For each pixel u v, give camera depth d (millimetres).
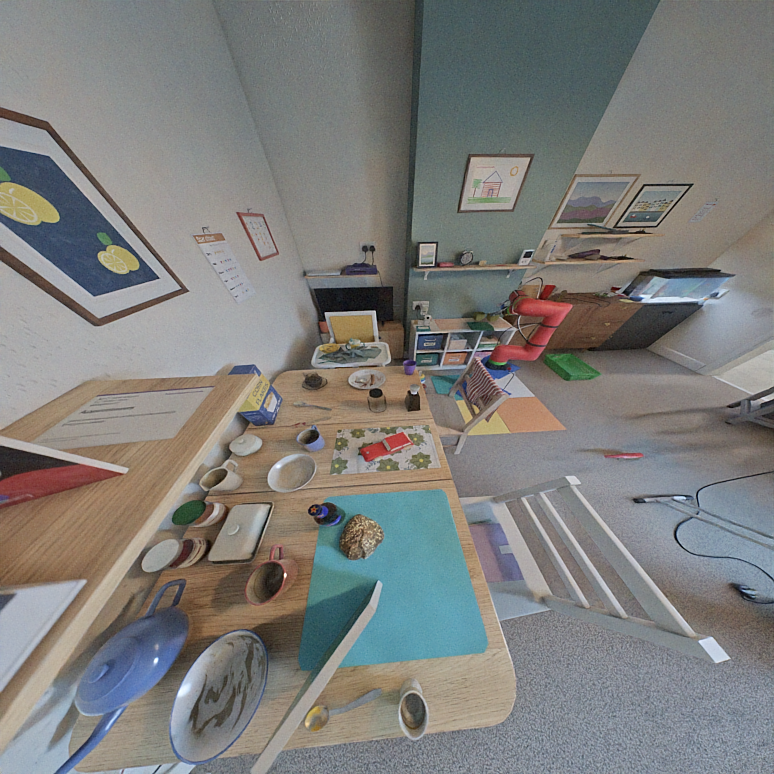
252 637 422
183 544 533
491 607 470
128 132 559
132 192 556
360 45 1054
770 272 1786
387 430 867
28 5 404
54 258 405
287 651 425
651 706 716
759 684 747
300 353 1641
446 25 896
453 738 676
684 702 721
